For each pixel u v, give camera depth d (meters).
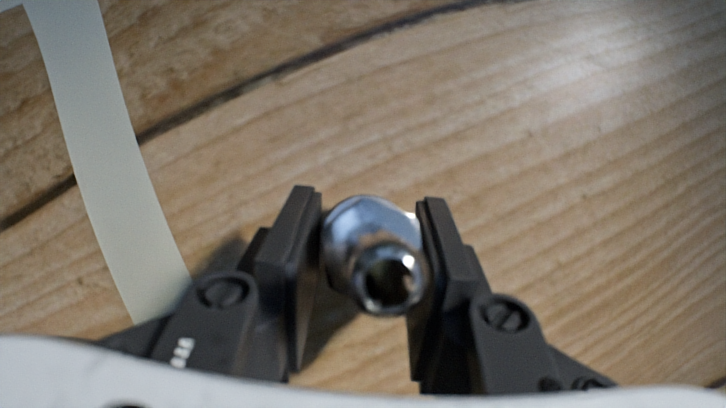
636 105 0.134
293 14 0.125
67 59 0.120
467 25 0.129
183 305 0.055
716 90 0.136
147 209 0.125
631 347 0.138
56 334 0.124
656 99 0.134
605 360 0.137
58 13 0.119
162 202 0.125
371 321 0.131
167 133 0.124
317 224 0.095
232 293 0.060
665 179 0.136
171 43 0.123
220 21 0.124
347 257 0.057
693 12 0.134
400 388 0.132
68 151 0.122
